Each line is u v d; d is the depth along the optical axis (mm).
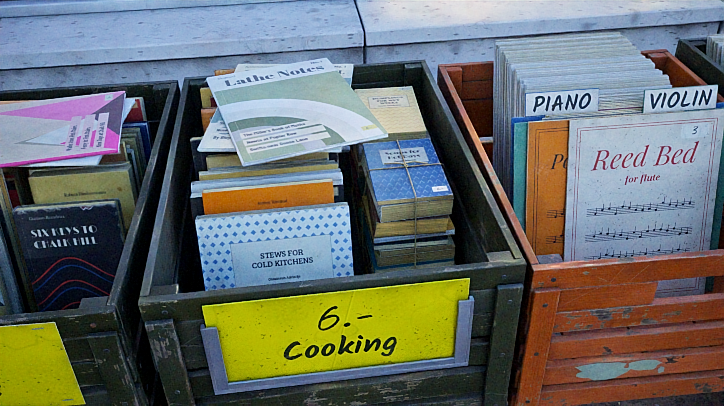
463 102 1288
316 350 804
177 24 1662
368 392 866
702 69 1195
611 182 1014
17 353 744
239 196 889
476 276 773
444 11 1690
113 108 1105
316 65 1141
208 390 827
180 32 1619
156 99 1181
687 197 1032
